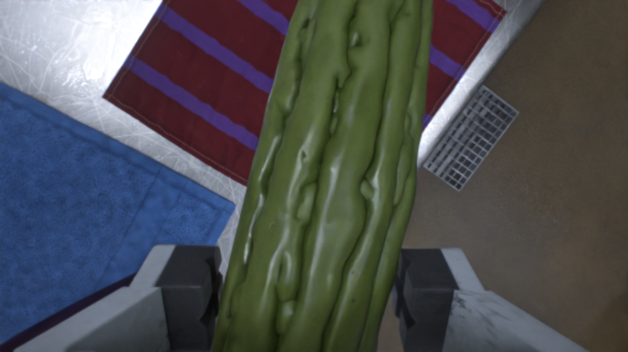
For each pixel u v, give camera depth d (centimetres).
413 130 9.0
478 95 139.0
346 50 8.4
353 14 8.7
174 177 36.3
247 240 8.7
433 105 37.0
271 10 34.6
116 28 34.2
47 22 33.7
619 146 134.2
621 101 131.4
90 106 35.2
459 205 134.3
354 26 8.5
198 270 8.9
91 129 35.0
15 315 37.7
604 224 138.9
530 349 7.2
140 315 8.1
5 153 35.0
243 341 8.1
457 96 37.1
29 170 35.3
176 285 8.5
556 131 131.9
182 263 9.1
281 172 8.1
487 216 135.7
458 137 132.5
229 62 35.1
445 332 9.0
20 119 34.6
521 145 132.0
